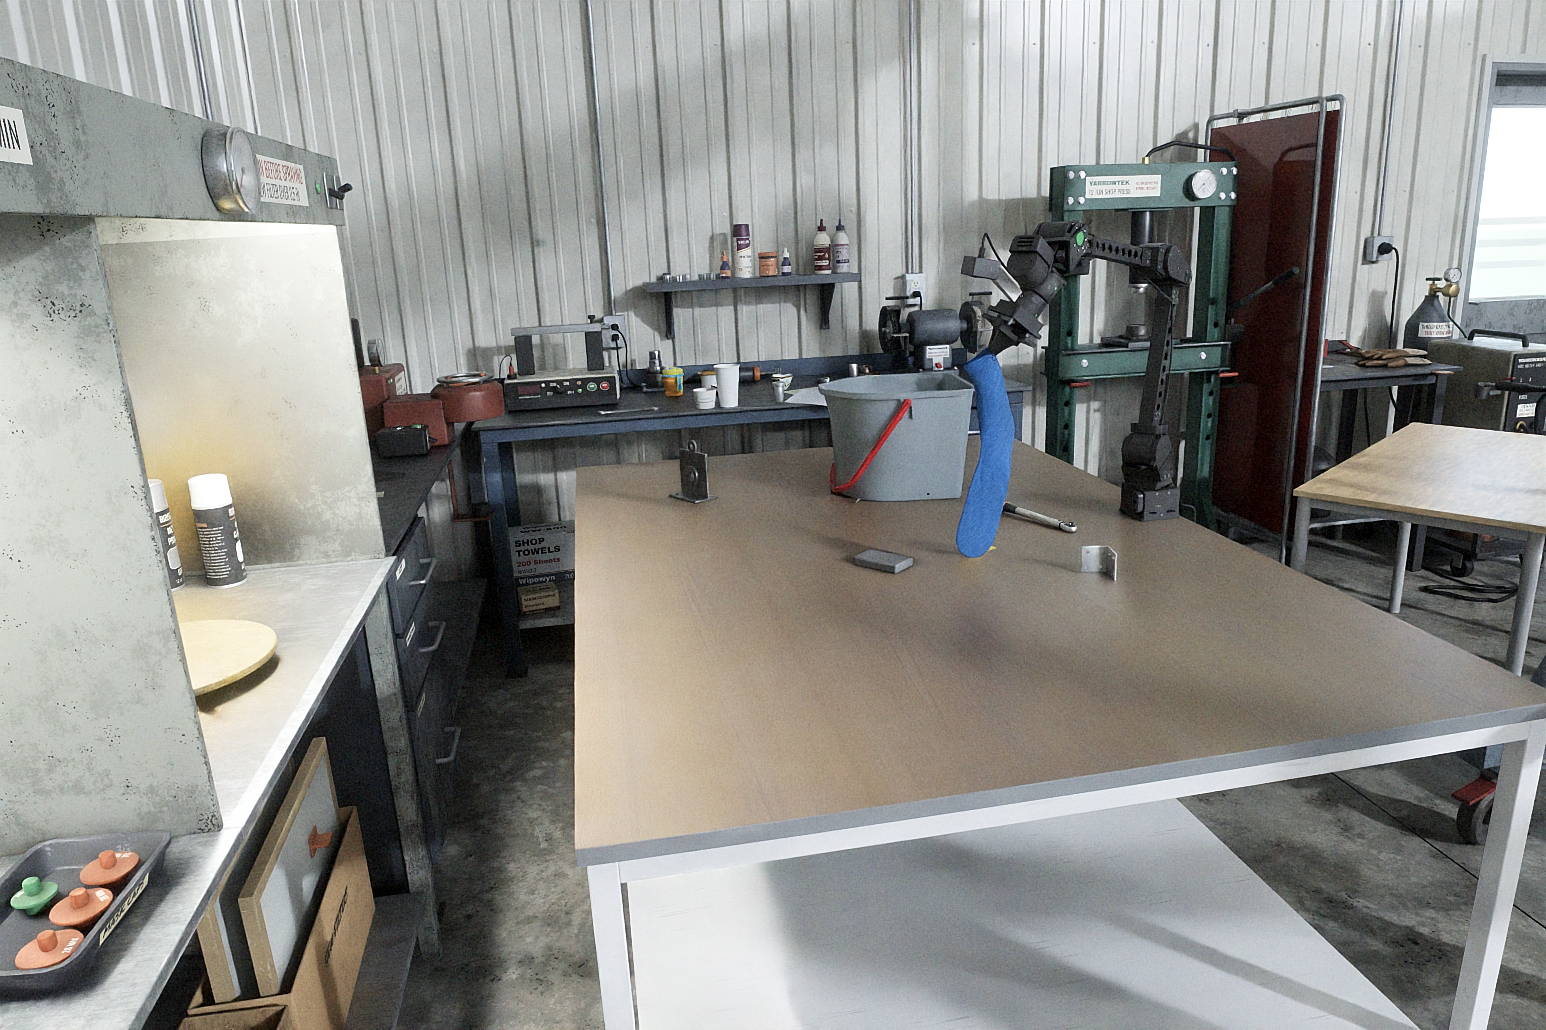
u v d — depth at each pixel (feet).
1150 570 6.119
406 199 12.059
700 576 6.360
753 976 5.732
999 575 6.149
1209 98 13.530
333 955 5.605
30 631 3.132
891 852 6.823
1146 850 6.709
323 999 5.327
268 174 4.434
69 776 3.273
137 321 5.737
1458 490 8.947
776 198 12.837
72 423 2.999
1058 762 4.013
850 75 12.616
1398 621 5.204
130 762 3.298
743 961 5.855
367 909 6.482
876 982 5.645
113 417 3.016
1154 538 6.716
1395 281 14.171
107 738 3.264
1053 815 3.971
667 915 6.282
